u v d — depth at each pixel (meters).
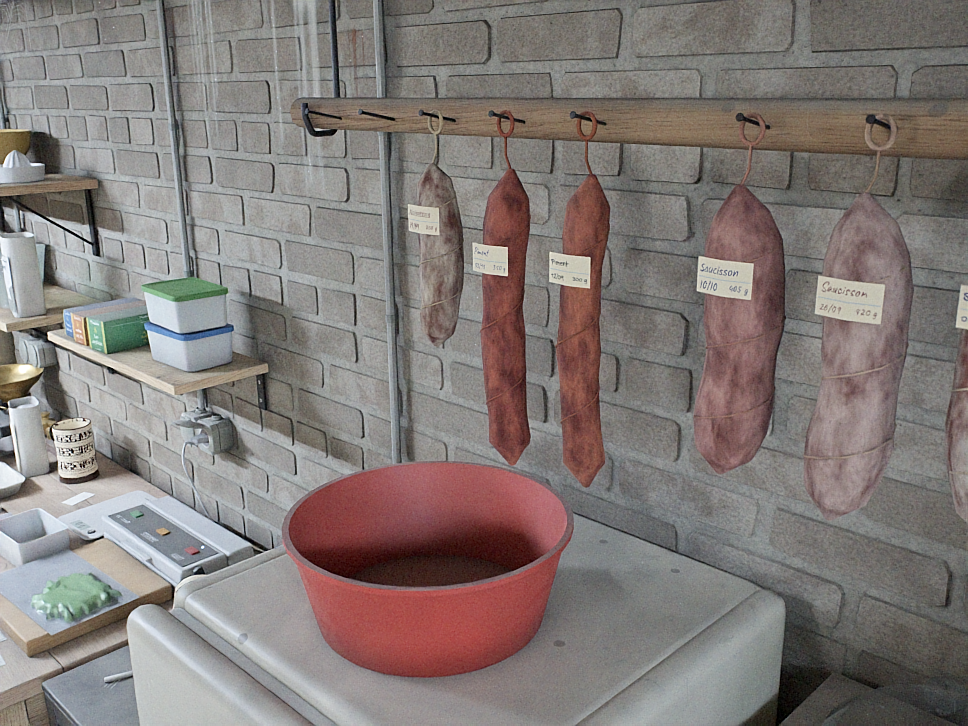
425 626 0.913
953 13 0.895
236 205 1.889
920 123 0.627
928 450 1.002
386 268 1.555
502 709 0.901
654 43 1.132
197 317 1.797
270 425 1.978
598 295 0.826
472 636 0.932
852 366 0.642
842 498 0.675
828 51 0.989
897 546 1.051
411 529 1.186
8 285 2.269
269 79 1.722
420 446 1.629
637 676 0.952
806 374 1.084
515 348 0.901
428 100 0.971
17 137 2.403
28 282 2.263
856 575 1.091
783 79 1.029
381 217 1.569
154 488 2.417
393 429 1.636
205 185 1.966
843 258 0.632
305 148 1.683
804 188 1.041
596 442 0.857
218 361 1.852
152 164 2.105
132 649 1.089
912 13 0.921
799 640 1.166
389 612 0.908
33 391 2.999
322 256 1.717
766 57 1.040
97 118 2.256
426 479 1.185
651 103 0.780
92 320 1.963
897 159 0.962
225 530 2.026
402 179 1.512
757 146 0.722
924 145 0.630
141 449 2.486
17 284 2.254
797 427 1.106
